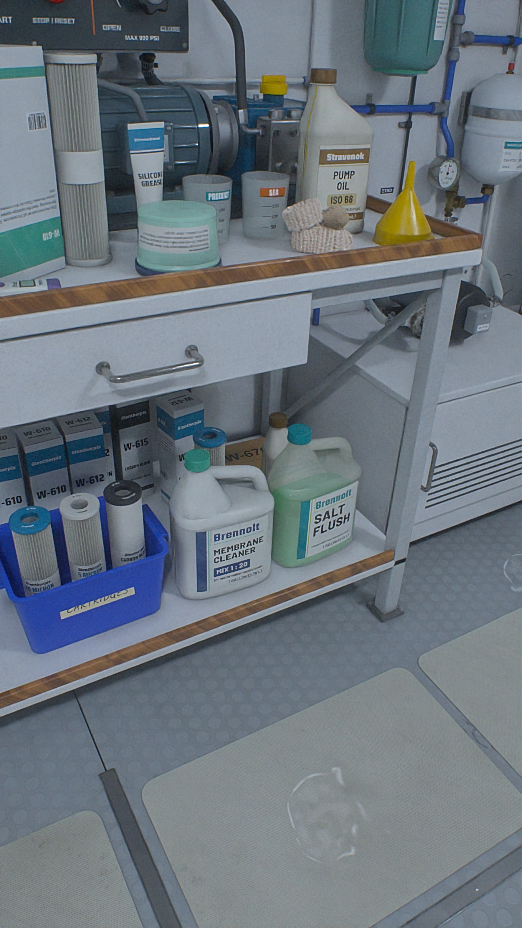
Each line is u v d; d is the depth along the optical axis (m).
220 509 1.199
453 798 1.140
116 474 1.527
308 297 0.951
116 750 1.196
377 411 1.467
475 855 1.060
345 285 0.997
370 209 1.254
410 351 1.559
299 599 1.308
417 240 1.034
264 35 1.319
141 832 1.074
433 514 1.582
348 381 1.536
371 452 1.524
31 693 1.084
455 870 1.039
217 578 1.267
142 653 1.166
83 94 0.805
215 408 1.714
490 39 1.533
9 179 0.784
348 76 1.432
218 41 1.283
